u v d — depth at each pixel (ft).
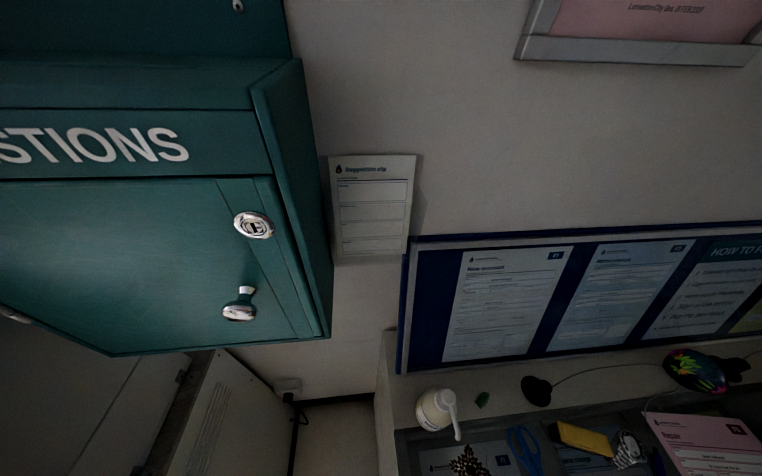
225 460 1.788
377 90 0.728
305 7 0.583
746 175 1.151
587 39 0.653
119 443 1.110
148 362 1.281
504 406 1.587
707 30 0.688
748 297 1.742
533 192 1.089
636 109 0.856
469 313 1.490
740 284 1.657
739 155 1.057
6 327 0.771
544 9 0.598
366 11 0.599
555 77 0.753
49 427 0.865
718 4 0.647
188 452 1.417
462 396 1.622
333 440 3.497
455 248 1.214
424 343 1.579
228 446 1.836
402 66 0.690
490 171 0.983
